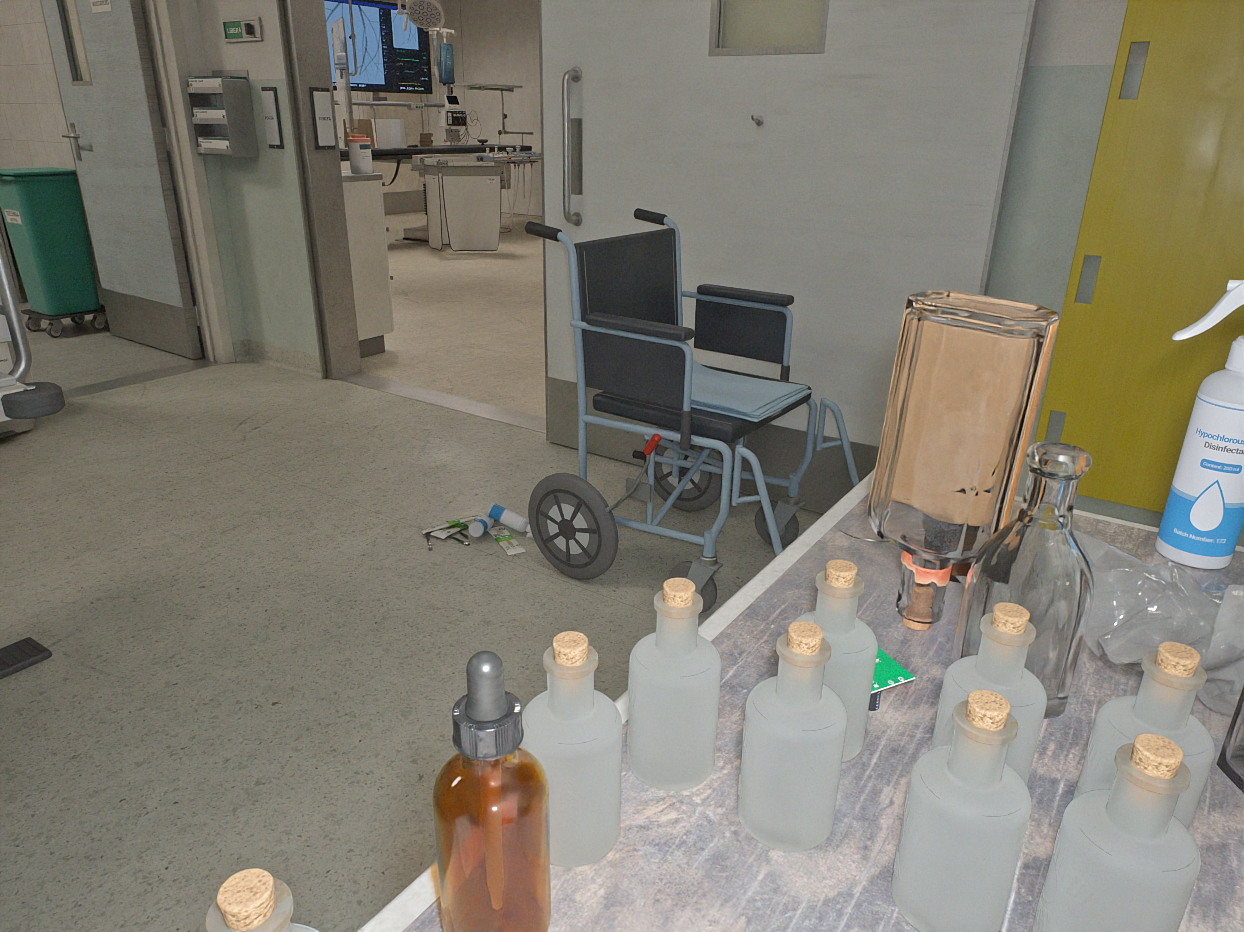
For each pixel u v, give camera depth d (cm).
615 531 224.7
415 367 435.5
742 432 205.7
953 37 216.2
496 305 580.0
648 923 32.0
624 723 42.5
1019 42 208.6
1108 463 229.8
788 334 237.2
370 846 150.7
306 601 225.8
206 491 290.2
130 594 227.9
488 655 27.0
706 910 32.5
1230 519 56.4
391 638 210.4
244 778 165.6
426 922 31.9
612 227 290.0
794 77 241.1
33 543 253.9
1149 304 213.7
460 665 200.5
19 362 157.4
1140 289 213.8
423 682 194.3
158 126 401.5
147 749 172.7
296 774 166.8
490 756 27.2
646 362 205.5
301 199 382.6
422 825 155.3
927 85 222.8
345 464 314.2
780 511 251.9
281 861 147.4
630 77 269.3
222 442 333.3
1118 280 215.9
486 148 849.7
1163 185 204.8
